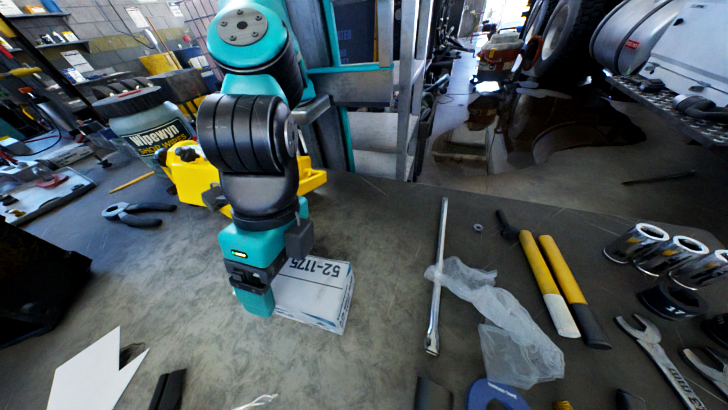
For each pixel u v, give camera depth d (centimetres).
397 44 229.2
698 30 113.6
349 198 42.5
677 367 19.0
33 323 28.0
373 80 63.5
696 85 111.6
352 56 161.5
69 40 313.4
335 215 39.5
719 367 18.5
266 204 18.3
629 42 155.7
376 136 95.3
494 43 253.5
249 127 14.7
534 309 23.9
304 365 22.9
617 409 17.7
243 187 18.2
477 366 20.9
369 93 66.8
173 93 262.6
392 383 20.9
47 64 77.8
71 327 30.0
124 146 71.3
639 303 22.9
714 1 109.4
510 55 250.3
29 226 51.1
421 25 81.6
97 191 59.7
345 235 35.6
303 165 41.1
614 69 177.2
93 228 46.9
